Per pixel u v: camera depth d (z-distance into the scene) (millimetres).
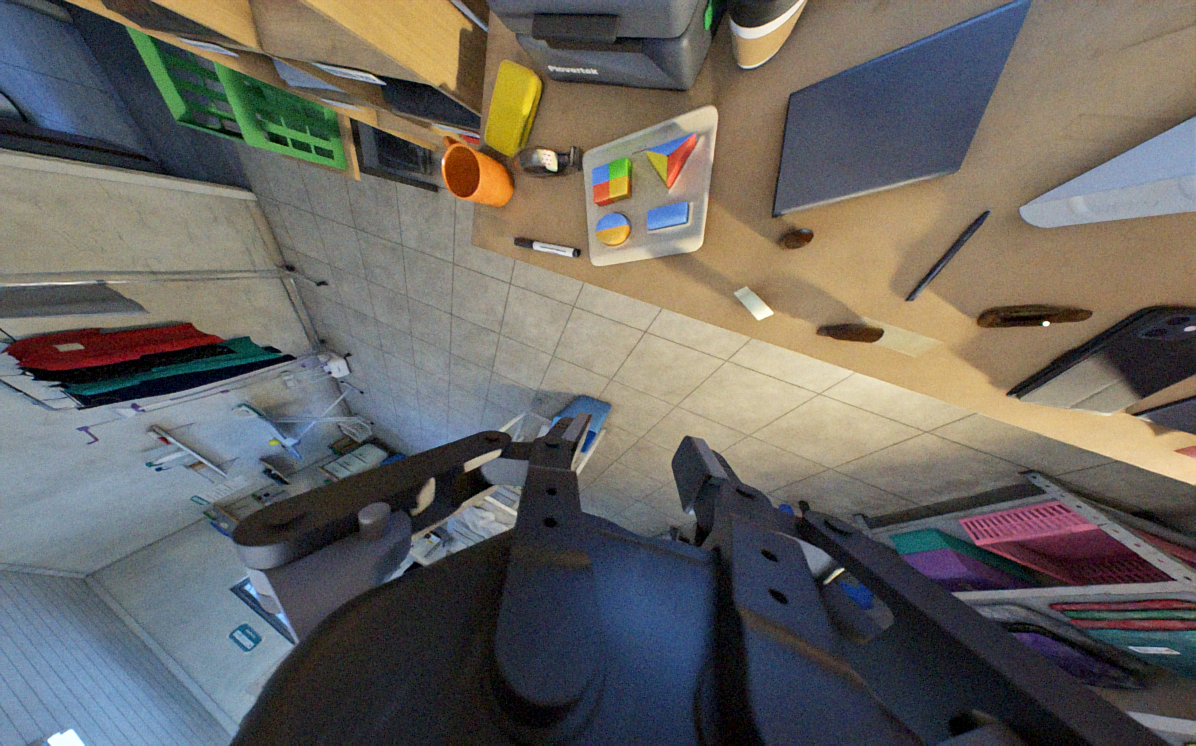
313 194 1630
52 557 2192
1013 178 262
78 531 2223
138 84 1705
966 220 288
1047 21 216
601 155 375
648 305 1179
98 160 1923
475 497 79
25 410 1658
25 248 1363
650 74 295
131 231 1573
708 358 1206
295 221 1851
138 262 1657
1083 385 309
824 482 1328
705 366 1233
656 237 401
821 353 415
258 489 3392
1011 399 356
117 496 2287
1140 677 762
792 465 1347
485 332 1710
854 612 59
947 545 1028
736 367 1177
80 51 1750
